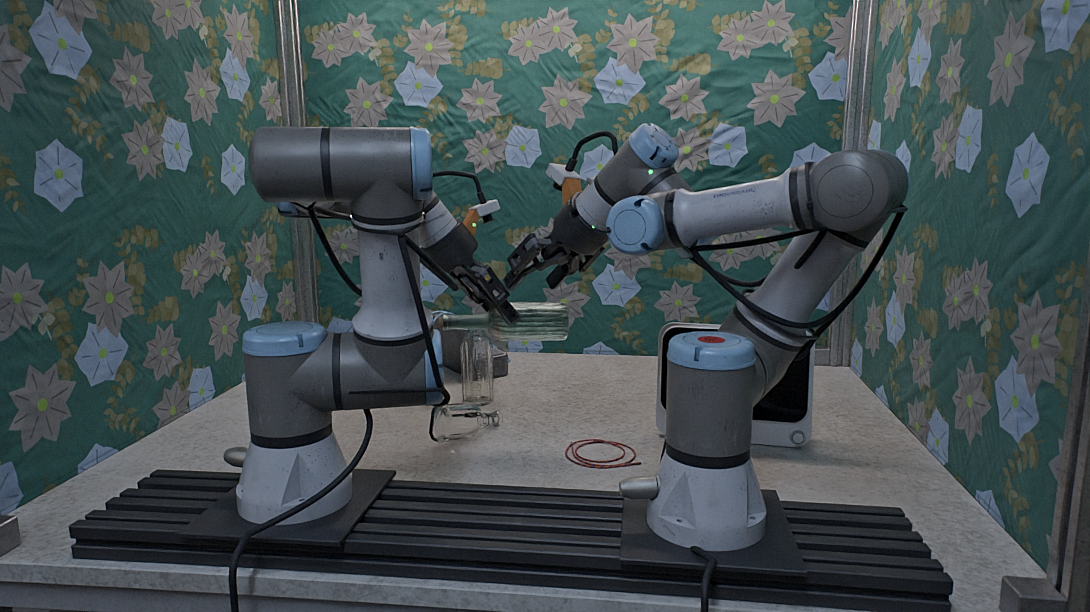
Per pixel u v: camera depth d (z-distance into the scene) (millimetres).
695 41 1544
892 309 1326
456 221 1097
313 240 1718
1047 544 818
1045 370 826
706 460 772
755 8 1518
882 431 1225
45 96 1010
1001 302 928
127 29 1162
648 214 784
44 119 1008
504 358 1524
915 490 1013
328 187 746
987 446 958
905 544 795
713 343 776
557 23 1571
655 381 1494
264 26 1566
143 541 838
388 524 839
